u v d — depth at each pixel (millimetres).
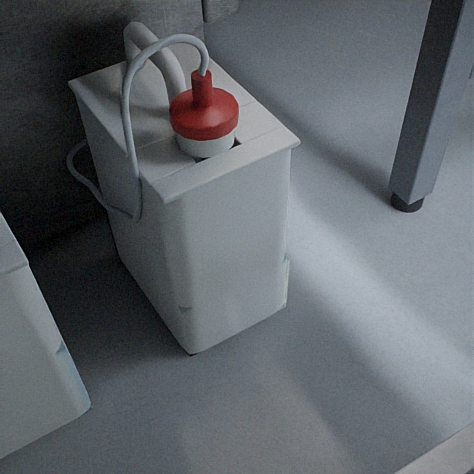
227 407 633
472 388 638
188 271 557
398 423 617
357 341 676
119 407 637
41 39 578
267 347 675
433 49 617
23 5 548
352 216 787
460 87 649
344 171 837
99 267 750
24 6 549
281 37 1035
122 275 741
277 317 698
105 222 794
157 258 579
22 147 646
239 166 495
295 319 696
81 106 566
